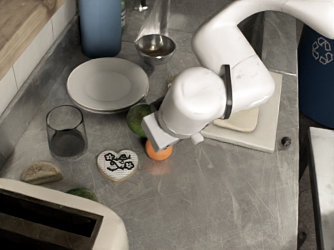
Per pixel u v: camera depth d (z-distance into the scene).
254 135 0.986
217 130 0.989
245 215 0.845
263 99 0.578
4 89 0.846
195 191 0.880
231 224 0.828
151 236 0.797
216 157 0.951
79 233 0.640
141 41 1.178
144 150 0.950
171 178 0.900
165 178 0.899
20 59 0.889
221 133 0.983
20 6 0.447
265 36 1.328
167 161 0.932
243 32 1.609
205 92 0.549
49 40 1.019
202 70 0.558
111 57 1.134
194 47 0.597
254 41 1.616
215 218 0.836
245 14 0.583
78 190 0.769
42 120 0.992
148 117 0.683
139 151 0.947
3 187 0.621
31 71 0.957
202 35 0.579
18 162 0.897
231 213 0.847
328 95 2.227
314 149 1.010
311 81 2.271
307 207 1.961
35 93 0.978
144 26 1.317
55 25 1.034
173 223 0.821
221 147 0.973
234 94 0.558
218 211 0.848
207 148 0.968
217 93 0.553
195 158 0.944
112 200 0.848
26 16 0.432
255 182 0.907
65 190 0.856
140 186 0.879
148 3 1.420
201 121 0.562
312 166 0.989
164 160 0.934
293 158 0.965
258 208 0.859
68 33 1.102
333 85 2.171
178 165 0.926
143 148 0.954
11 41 0.403
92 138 0.964
